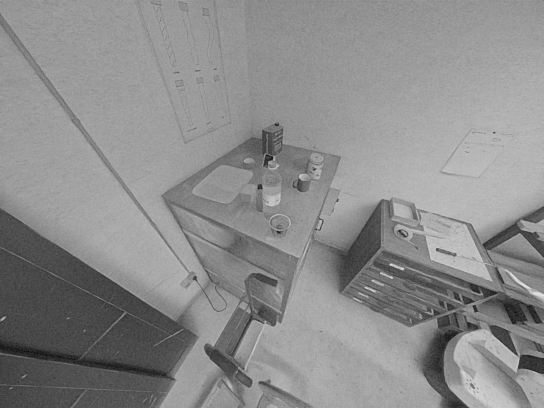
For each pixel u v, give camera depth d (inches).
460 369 44.98
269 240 30.53
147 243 41.24
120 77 27.16
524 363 38.68
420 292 52.17
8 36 18.13
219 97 46.52
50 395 26.52
